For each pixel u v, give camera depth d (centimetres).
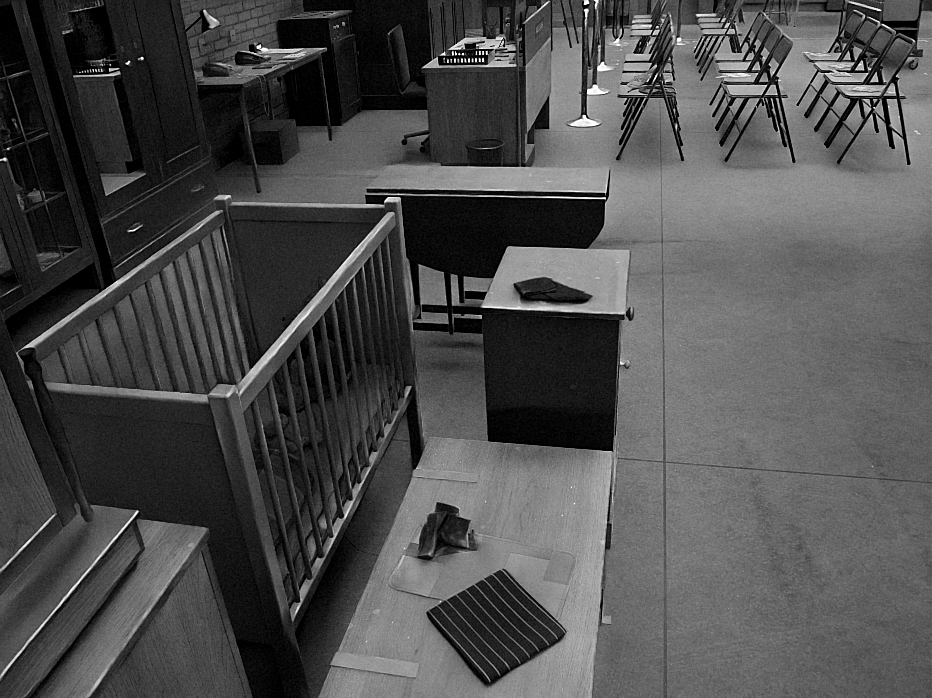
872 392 288.0
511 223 290.2
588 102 740.7
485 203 288.5
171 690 125.5
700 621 200.2
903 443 260.2
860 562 214.7
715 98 732.6
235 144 619.9
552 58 972.3
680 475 252.0
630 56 687.0
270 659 196.3
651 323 344.2
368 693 137.5
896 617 197.3
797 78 800.5
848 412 277.7
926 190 481.2
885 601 202.1
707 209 467.8
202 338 352.8
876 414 275.7
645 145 598.6
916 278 371.3
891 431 266.4
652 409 285.7
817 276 378.4
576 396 202.3
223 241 232.6
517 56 499.6
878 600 202.6
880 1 804.9
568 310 189.8
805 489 242.7
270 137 591.5
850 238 418.5
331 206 220.7
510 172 305.6
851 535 224.0
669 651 192.6
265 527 146.9
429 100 527.5
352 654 144.9
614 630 199.2
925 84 753.7
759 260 398.4
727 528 229.5
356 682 139.6
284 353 153.0
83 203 384.6
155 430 139.1
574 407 204.1
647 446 266.4
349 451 206.3
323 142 655.7
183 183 458.2
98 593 116.1
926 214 445.0
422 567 163.6
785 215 453.2
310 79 689.8
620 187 511.8
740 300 359.6
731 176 521.9
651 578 214.0
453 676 139.8
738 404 285.7
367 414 219.2
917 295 355.6
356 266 189.5
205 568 134.3
